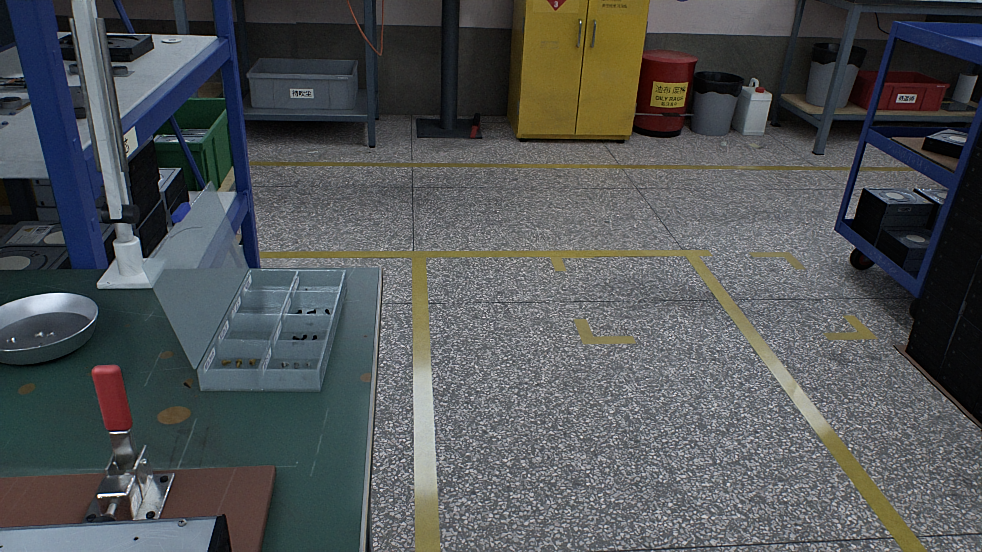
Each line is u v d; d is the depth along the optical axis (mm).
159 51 1441
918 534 1564
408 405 1873
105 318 787
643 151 3785
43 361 698
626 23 3570
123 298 825
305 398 682
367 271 907
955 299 1982
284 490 579
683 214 3066
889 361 2150
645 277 2551
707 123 4045
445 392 1927
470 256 2632
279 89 3556
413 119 4111
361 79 4068
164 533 469
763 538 1536
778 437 1825
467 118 4175
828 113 3756
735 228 2961
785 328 2289
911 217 2485
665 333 2233
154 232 1443
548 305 2351
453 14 3662
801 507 1619
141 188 1377
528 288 2444
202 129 2154
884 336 2273
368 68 3464
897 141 2443
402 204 3029
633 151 3778
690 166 3605
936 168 2154
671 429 1834
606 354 2118
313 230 2770
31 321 754
